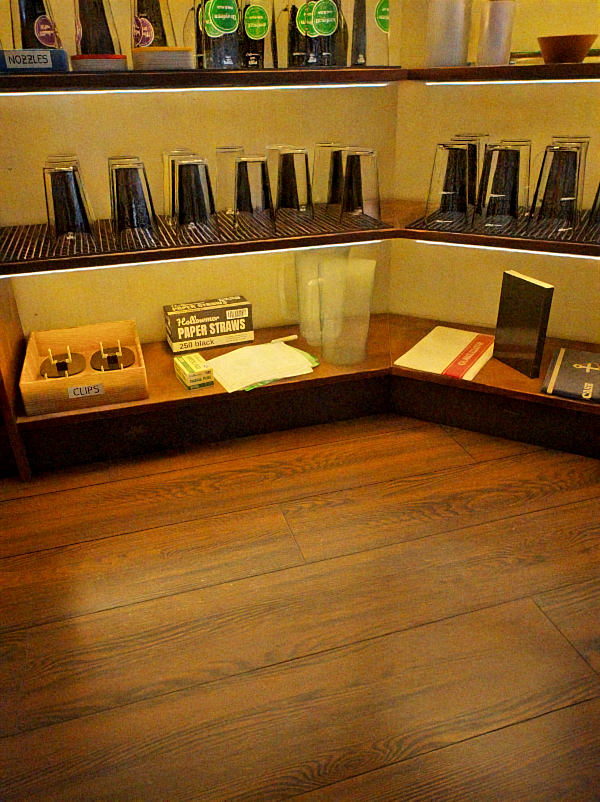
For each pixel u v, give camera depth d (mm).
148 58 1056
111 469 1348
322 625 948
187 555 1096
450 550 1094
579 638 916
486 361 1470
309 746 776
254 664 887
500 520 1165
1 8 1240
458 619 953
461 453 1376
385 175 1624
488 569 1049
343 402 1500
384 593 1005
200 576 1049
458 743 776
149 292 1575
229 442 1440
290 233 1271
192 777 744
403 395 1512
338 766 752
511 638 919
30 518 1200
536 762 752
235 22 1087
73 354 1535
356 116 1536
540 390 1334
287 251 1635
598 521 1156
